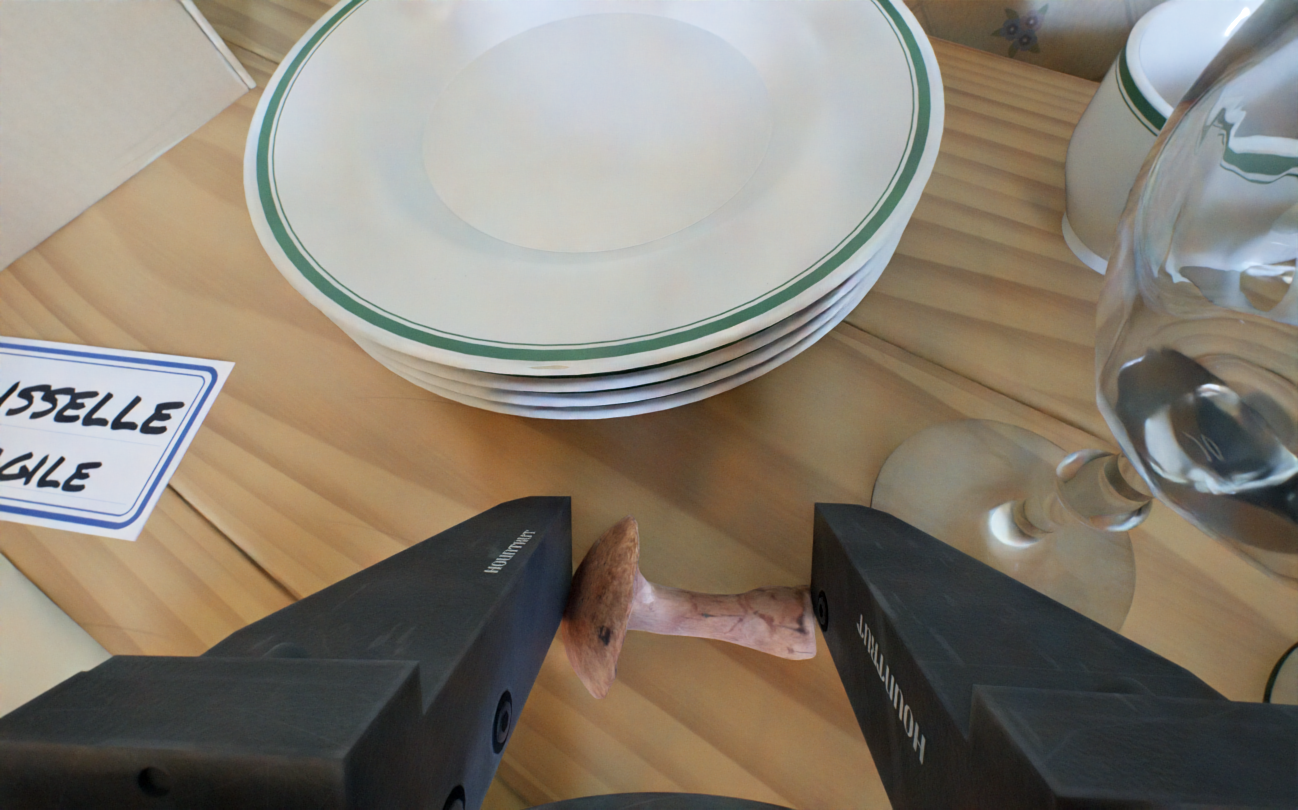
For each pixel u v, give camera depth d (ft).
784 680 0.411
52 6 0.589
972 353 0.523
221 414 0.545
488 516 0.381
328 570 0.470
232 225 0.662
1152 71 0.511
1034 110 0.663
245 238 0.651
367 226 0.458
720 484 0.482
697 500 0.476
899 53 0.513
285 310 0.599
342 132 0.515
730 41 0.600
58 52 0.607
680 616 0.384
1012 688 0.177
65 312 0.618
